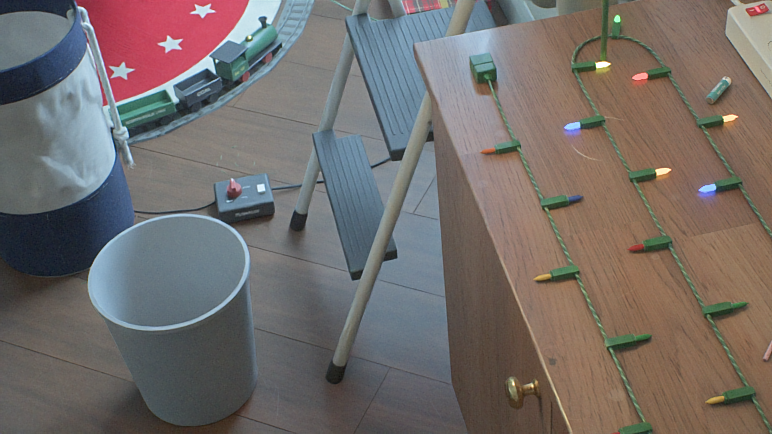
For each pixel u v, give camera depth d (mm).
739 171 1355
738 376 1159
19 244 2404
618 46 1529
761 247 1272
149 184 2639
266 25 2863
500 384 1536
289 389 2219
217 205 2517
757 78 1461
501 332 1454
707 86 1461
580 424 1134
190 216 2142
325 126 2351
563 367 1182
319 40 2961
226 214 2510
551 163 1387
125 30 2989
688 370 1168
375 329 2304
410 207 2529
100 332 2350
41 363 2306
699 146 1388
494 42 1554
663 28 1548
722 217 1307
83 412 2217
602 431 1126
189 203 2587
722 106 1434
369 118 2740
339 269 2421
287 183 2609
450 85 1499
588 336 1206
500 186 1366
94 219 2408
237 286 2015
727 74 1474
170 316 2265
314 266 2431
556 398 1157
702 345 1188
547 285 1257
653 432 1121
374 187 2228
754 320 1205
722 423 1123
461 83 1500
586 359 1186
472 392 1786
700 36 1531
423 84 2041
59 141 2270
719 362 1172
